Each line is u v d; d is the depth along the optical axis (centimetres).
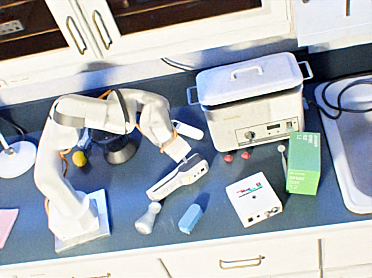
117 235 150.2
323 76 171.8
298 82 139.9
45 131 139.3
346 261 151.4
